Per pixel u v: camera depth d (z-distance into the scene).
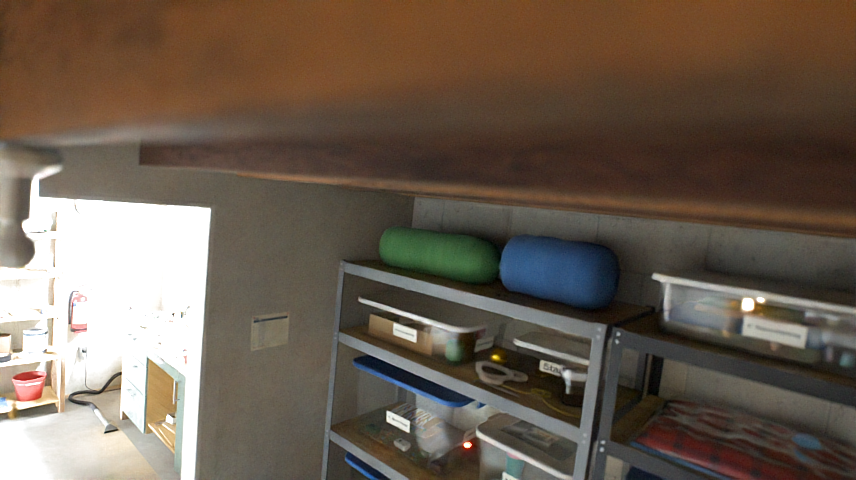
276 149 0.954
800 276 1.432
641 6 0.093
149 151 1.424
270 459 2.005
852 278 1.351
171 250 4.603
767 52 0.079
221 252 1.731
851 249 1.353
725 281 1.303
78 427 3.708
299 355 2.054
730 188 0.440
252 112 0.193
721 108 0.101
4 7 0.677
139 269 4.565
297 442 2.104
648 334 1.273
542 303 1.568
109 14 0.324
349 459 2.115
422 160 0.695
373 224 2.290
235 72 0.201
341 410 2.282
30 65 0.522
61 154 1.330
